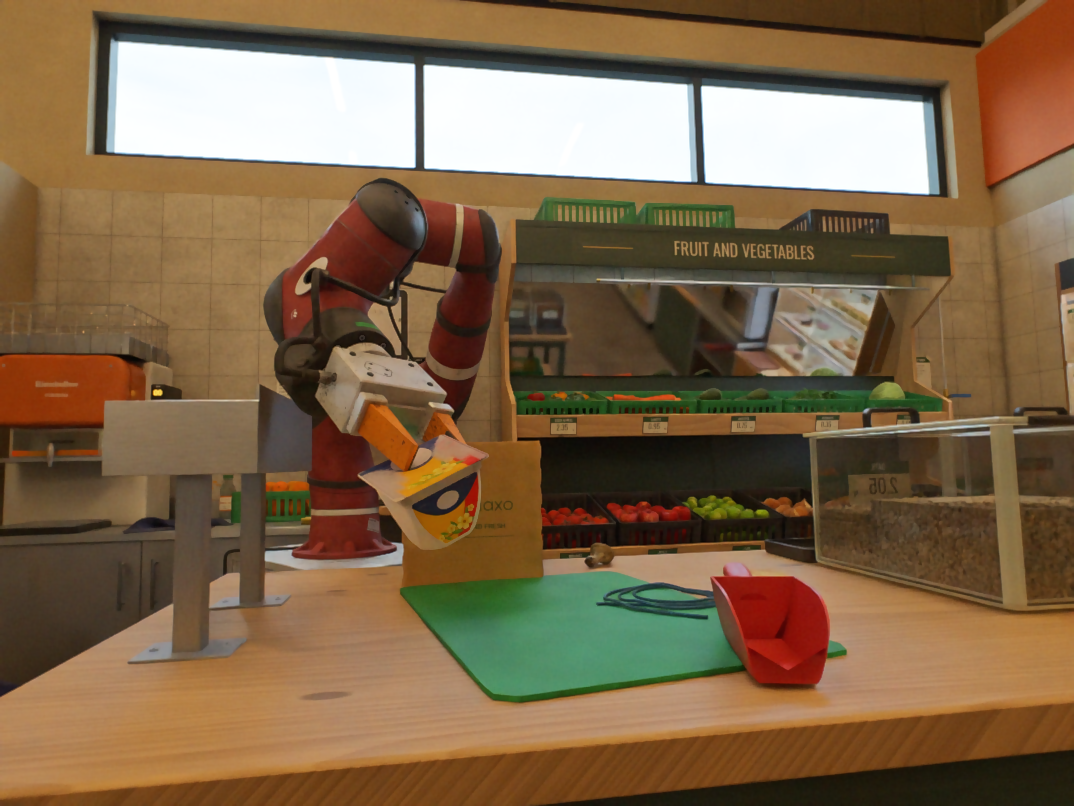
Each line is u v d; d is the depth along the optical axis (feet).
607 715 1.427
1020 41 11.305
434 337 4.236
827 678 1.637
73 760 1.257
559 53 11.060
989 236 11.944
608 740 1.313
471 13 10.740
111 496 8.349
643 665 1.720
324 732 1.366
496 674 1.670
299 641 2.088
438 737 1.329
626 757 1.308
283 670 1.791
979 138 12.091
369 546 4.557
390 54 10.721
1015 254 11.538
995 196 11.935
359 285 2.341
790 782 1.496
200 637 1.968
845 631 2.076
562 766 1.287
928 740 1.413
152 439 1.919
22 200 9.106
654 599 2.482
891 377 11.310
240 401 1.967
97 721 1.451
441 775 1.250
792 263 9.670
